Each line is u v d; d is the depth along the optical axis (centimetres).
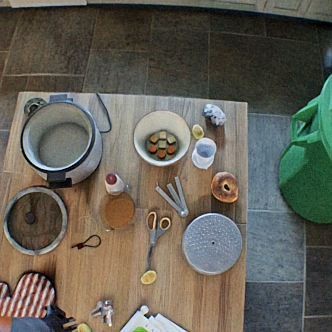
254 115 237.2
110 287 120.0
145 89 243.4
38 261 122.4
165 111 128.0
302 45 254.0
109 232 125.4
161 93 242.1
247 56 250.6
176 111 138.4
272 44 253.9
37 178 131.2
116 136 135.7
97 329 115.7
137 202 128.5
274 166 226.9
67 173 116.3
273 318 199.9
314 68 248.2
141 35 256.2
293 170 190.1
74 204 128.3
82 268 121.8
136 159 133.0
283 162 215.4
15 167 132.5
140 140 129.6
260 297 203.8
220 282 120.2
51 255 123.1
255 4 241.1
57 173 114.7
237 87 243.3
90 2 249.9
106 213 120.7
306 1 229.8
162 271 121.5
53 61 250.7
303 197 193.8
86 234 125.2
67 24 260.3
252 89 242.9
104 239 124.7
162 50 252.1
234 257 116.2
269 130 234.0
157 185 130.2
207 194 129.1
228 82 244.4
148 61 249.8
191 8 259.6
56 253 123.3
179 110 138.6
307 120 169.4
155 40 254.7
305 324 198.2
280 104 239.6
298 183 191.4
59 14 263.5
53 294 117.3
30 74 248.2
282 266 208.8
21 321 66.7
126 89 243.2
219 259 116.1
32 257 122.8
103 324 116.3
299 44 254.2
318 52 252.3
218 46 253.1
